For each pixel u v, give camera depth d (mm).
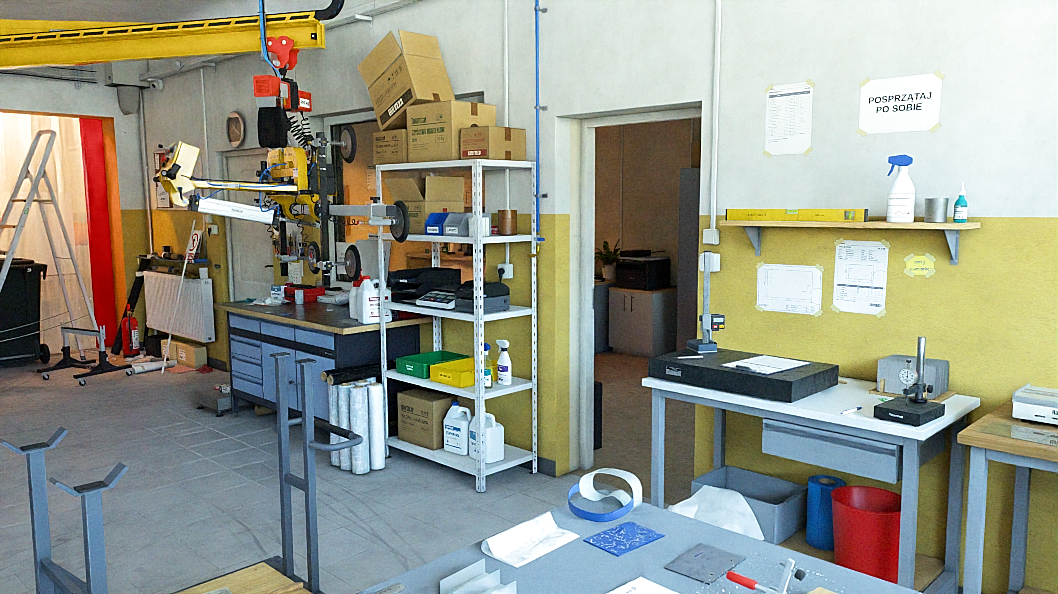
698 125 7906
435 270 5048
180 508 4154
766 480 3524
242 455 5009
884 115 3126
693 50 3692
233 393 5870
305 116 6105
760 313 3572
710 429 3811
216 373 7418
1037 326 2834
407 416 4827
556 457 4559
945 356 3051
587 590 1489
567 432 4612
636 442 5221
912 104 3052
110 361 8004
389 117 4716
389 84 4687
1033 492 2891
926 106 3019
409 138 4570
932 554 3154
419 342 5269
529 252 4554
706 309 3402
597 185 8872
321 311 5421
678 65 3755
